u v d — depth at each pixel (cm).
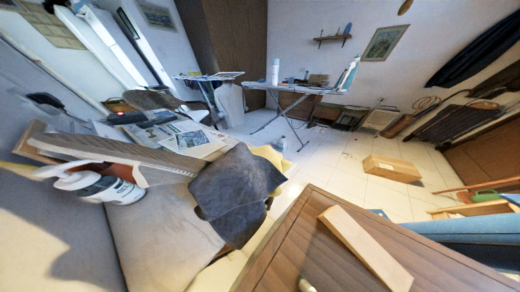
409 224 50.9
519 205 26.0
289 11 165.7
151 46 146.2
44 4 148.9
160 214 20.1
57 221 14.6
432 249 15.3
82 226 16.2
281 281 12.8
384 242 15.8
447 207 83.3
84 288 11.4
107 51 184.0
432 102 140.6
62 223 14.8
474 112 120.9
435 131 146.3
